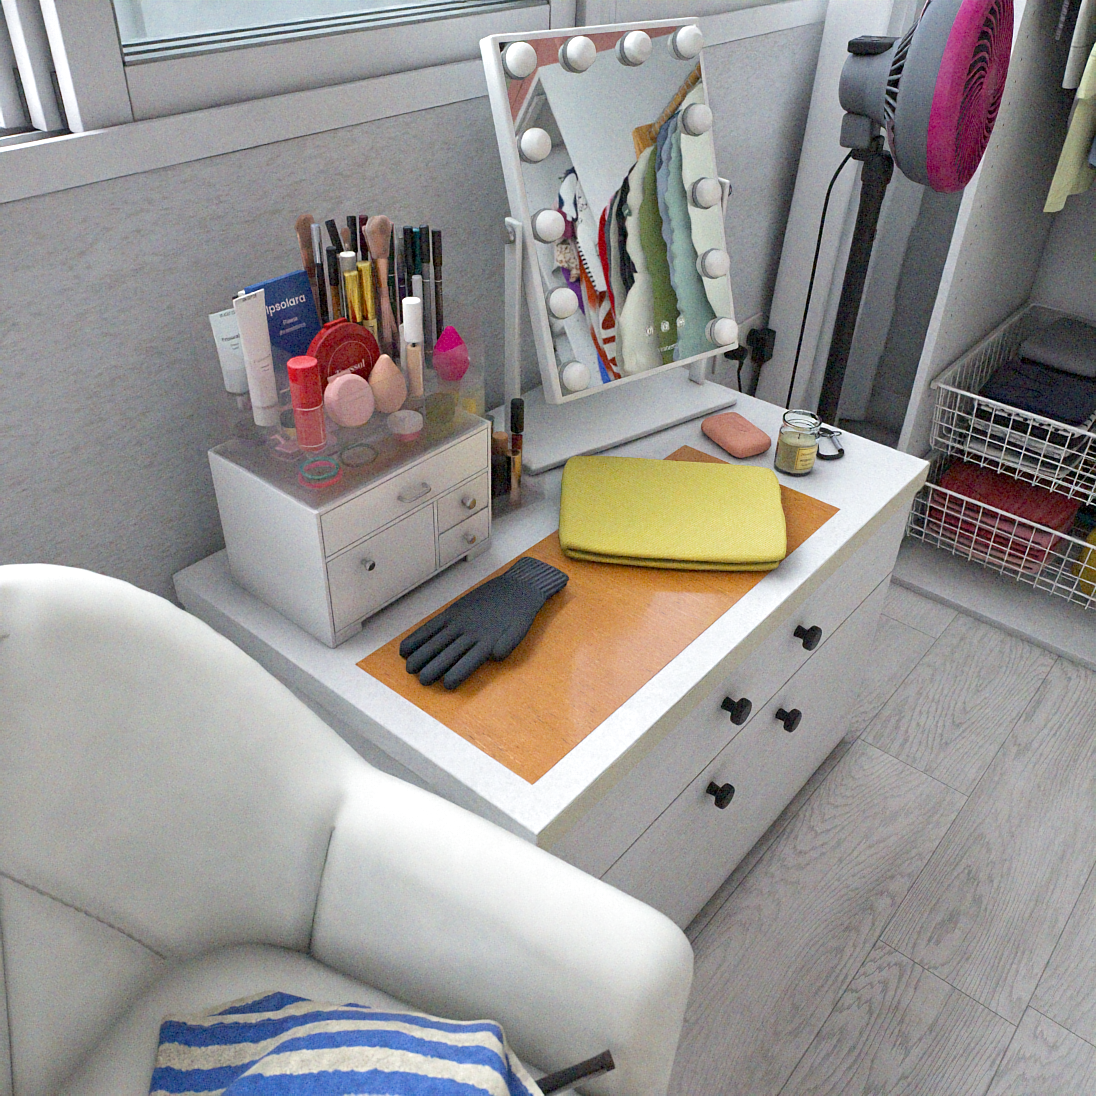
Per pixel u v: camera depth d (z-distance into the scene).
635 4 1.421
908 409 1.862
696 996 1.315
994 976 1.350
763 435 1.373
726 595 1.127
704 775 1.171
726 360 2.032
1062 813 1.579
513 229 1.185
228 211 1.038
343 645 1.041
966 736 1.708
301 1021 0.774
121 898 0.789
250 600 1.096
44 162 0.874
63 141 0.880
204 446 1.131
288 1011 0.790
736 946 1.376
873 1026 1.289
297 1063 0.714
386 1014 0.760
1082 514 2.057
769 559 1.143
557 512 1.252
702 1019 1.290
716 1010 1.300
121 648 0.724
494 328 1.443
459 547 1.137
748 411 1.482
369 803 0.765
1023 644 1.906
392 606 1.095
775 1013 1.299
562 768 0.916
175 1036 0.773
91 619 0.713
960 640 1.910
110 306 0.979
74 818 0.746
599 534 1.165
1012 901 1.446
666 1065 0.747
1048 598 1.994
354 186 1.150
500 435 1.229
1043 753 1.681
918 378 1.823
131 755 0.757
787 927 1.402
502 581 1.094
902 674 1.829
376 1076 0.680
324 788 0.772
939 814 1.571
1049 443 1.741
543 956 0.719
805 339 2.047
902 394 2.526
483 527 1.158
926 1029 1.288
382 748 0.975
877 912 1.425
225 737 0.760
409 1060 0.688
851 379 2.434
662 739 0.997
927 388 1.850
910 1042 1.273
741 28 1.617
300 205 1.103
